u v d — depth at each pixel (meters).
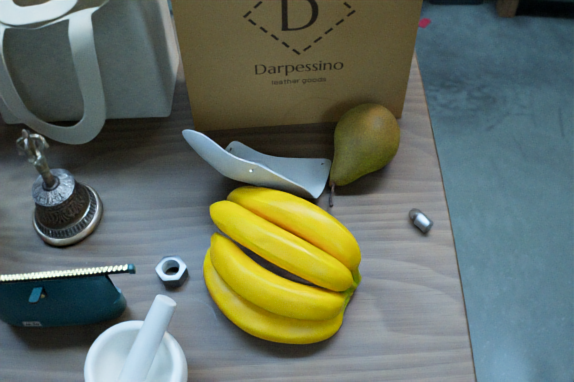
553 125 1.785
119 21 0.662
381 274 0.649
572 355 1.352
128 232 0.681
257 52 0.668
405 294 0.635
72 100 0.758
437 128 1.774
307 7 0.622
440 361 0.590
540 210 1.601
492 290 1.463
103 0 0.768
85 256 0.663
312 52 0.675
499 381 1.324
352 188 0.715
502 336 1.390
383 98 0.748
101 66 0.723
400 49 0.681
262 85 0.712
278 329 0.578
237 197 0.641
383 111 0.690
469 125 1.782
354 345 0.602
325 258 0.568
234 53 0.666
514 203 1.615
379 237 0.676
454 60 1.950
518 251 1.527
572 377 1.319
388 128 0.681
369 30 0.655
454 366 0.586
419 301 0.629
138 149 0.753
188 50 0.656
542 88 1.880
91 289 0.563
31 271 0.650
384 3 0.625
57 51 0.703
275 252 0.568
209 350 0.599
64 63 0.718
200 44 0.650
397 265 0.655
